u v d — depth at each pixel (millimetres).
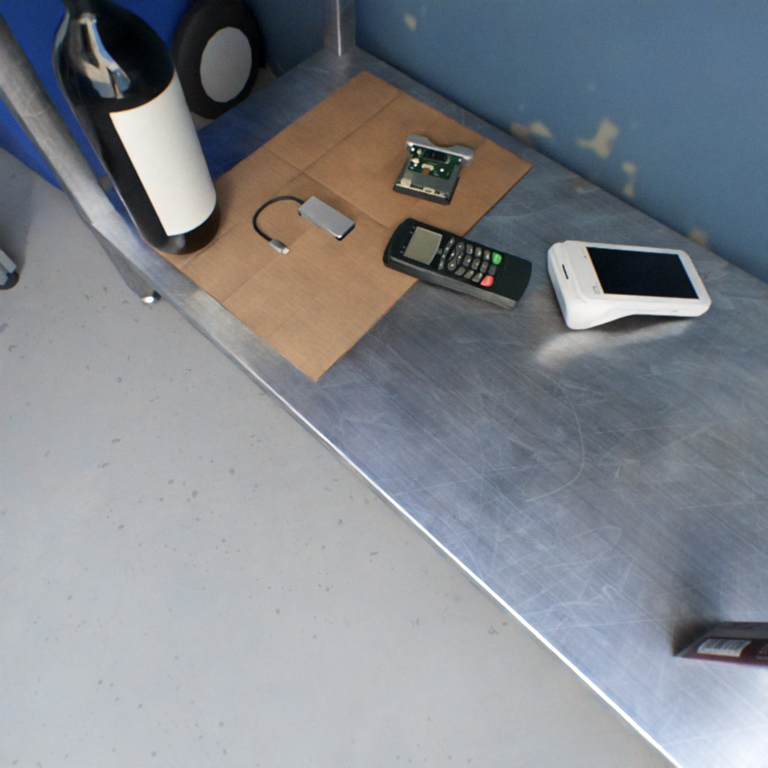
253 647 633
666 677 441
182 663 627
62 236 913
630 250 580
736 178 598
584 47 618
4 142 899
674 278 577
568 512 500
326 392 558
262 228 651
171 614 650
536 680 614
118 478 726
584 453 525
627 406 546
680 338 580
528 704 604
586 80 642
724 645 398
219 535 691
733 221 632
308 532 691
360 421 544
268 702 608
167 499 712
